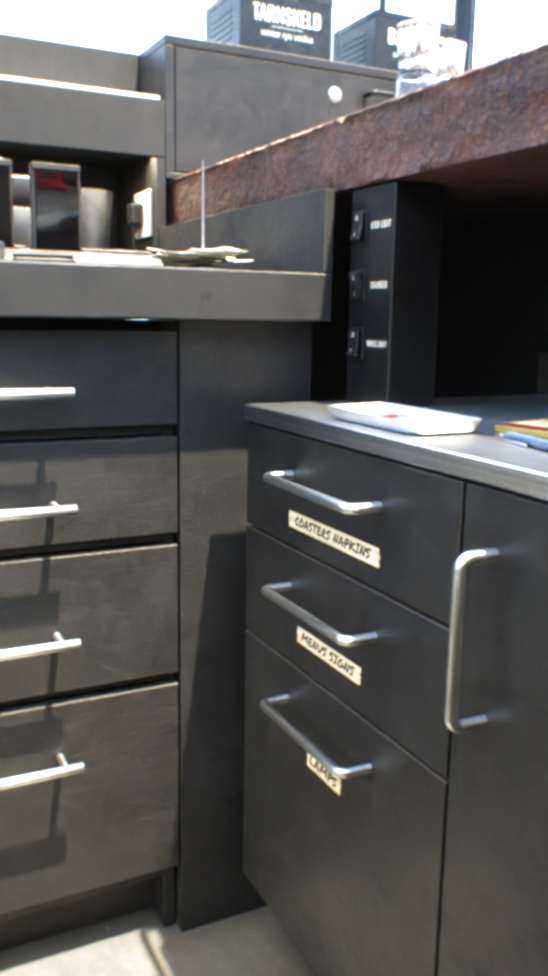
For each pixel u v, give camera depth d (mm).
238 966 1179
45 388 984
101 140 1552
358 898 922
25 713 1081
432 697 779
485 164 904
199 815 1220
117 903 1267
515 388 1348
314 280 1097
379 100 1781
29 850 1116
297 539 989
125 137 1570
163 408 1091
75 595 1083
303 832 1028
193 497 1131
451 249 1462
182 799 1203
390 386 1054
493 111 849
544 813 660
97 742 1131
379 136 1024
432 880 798
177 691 1170
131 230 1673
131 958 1190
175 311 1024
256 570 1094
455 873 766
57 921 1229
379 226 1043
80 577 1082
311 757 995
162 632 1145
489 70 851
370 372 1084
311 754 910
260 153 1298
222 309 1050
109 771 1146
